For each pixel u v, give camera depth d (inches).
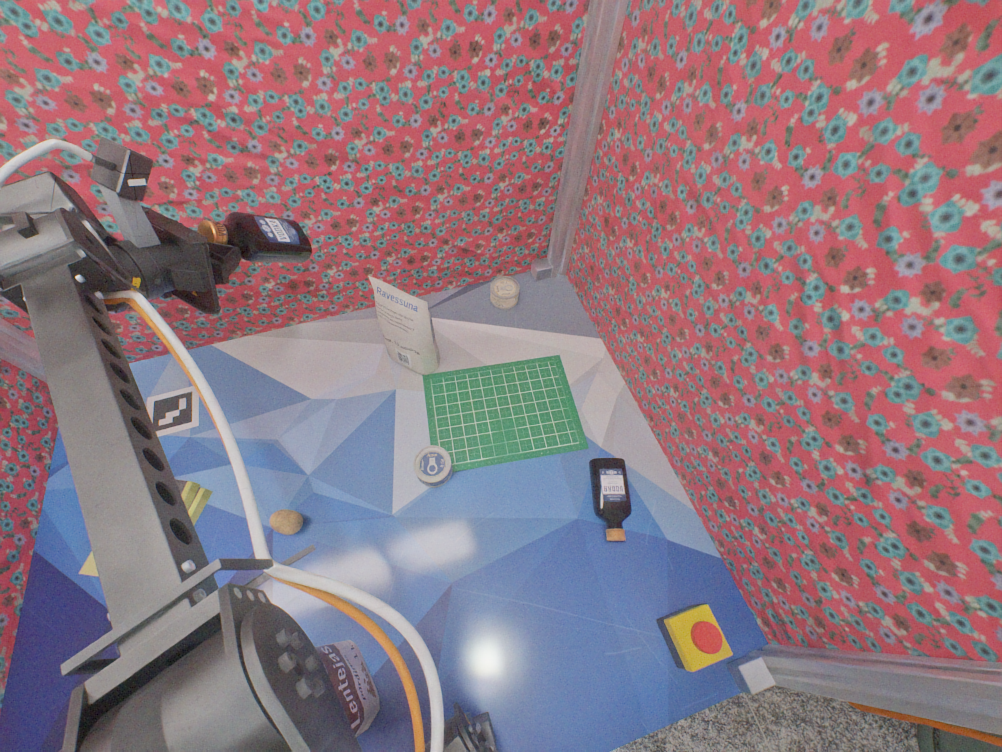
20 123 20.37
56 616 25.88
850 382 16.53
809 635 22.24
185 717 6.32
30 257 12.17
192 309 32.45
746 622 26.24
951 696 14.79
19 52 18.41
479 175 30.46
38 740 22.96
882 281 14.51
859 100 13.76
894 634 17.55
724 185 19.85
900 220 13.55
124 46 19.26
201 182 25.08
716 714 46.30
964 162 11.76
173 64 20.30
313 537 28.38
